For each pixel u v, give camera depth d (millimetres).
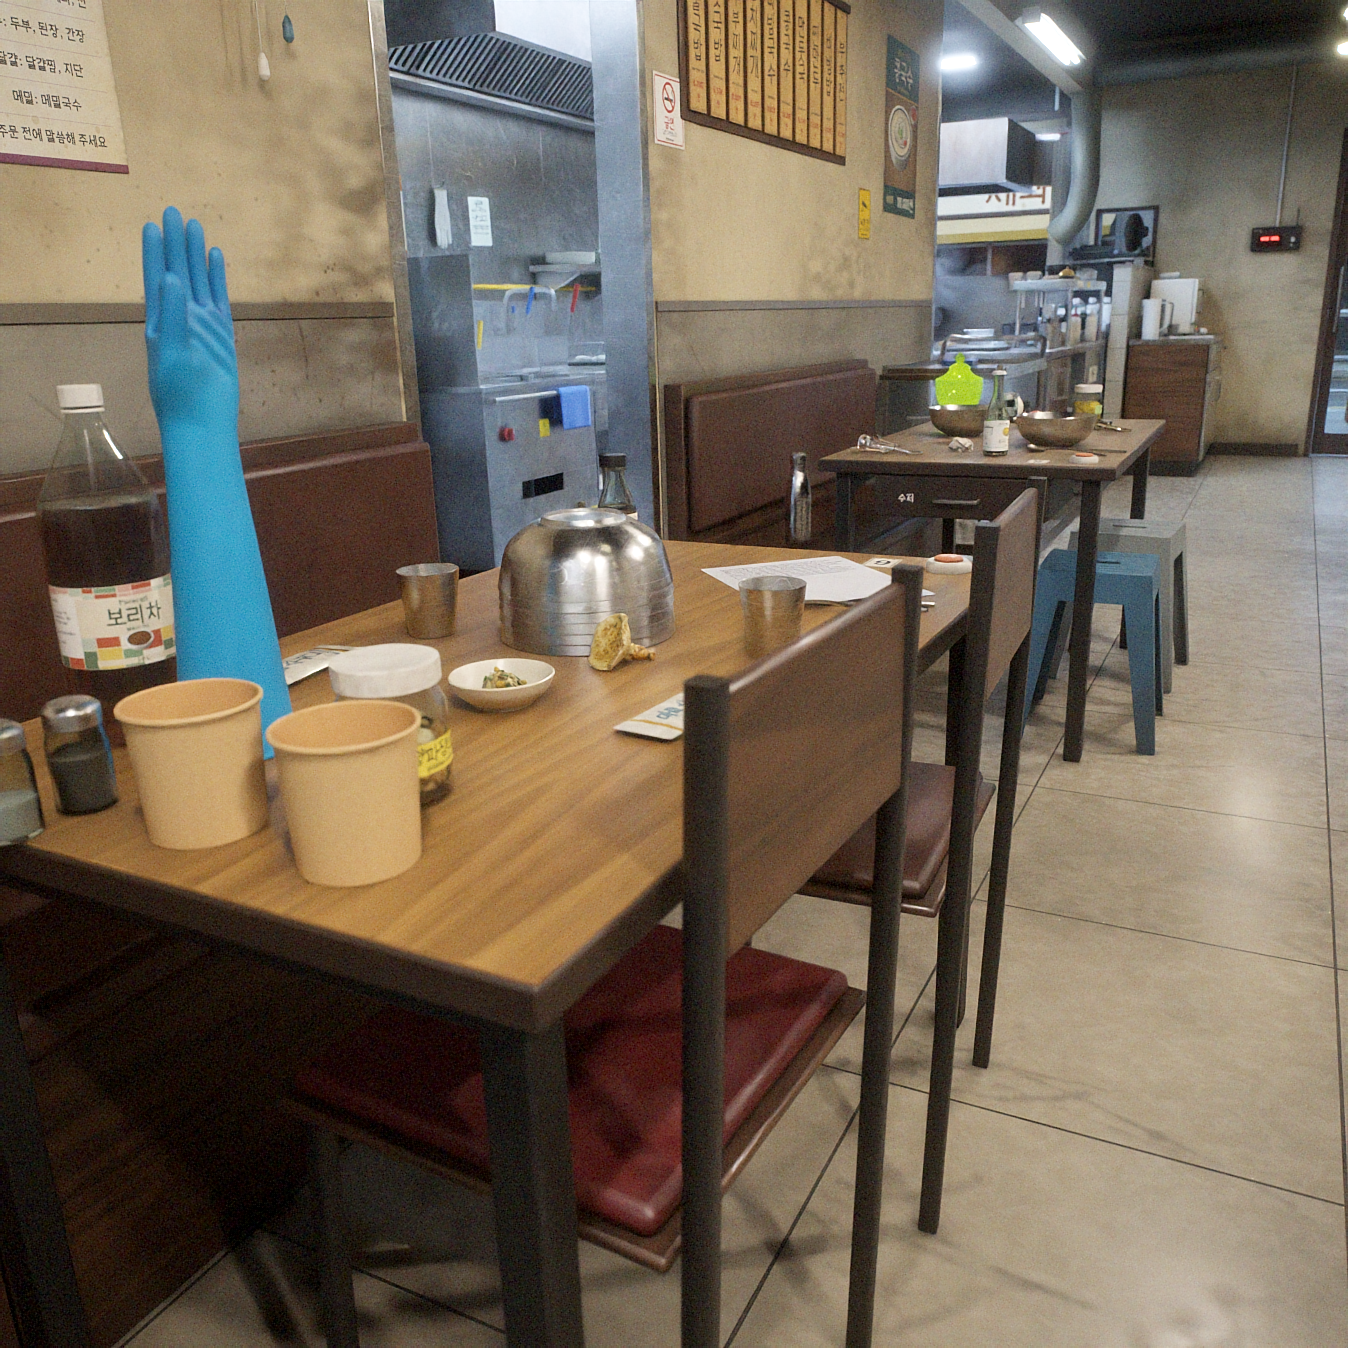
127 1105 1268
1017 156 8327
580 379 4831
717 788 699
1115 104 8164
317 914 720
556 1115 737
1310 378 8081
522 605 1262
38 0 1455
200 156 1692
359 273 2001
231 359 942
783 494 3570
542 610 1248
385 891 747
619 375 2969
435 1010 743
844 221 4047
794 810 817
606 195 2851
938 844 1383
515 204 5477
